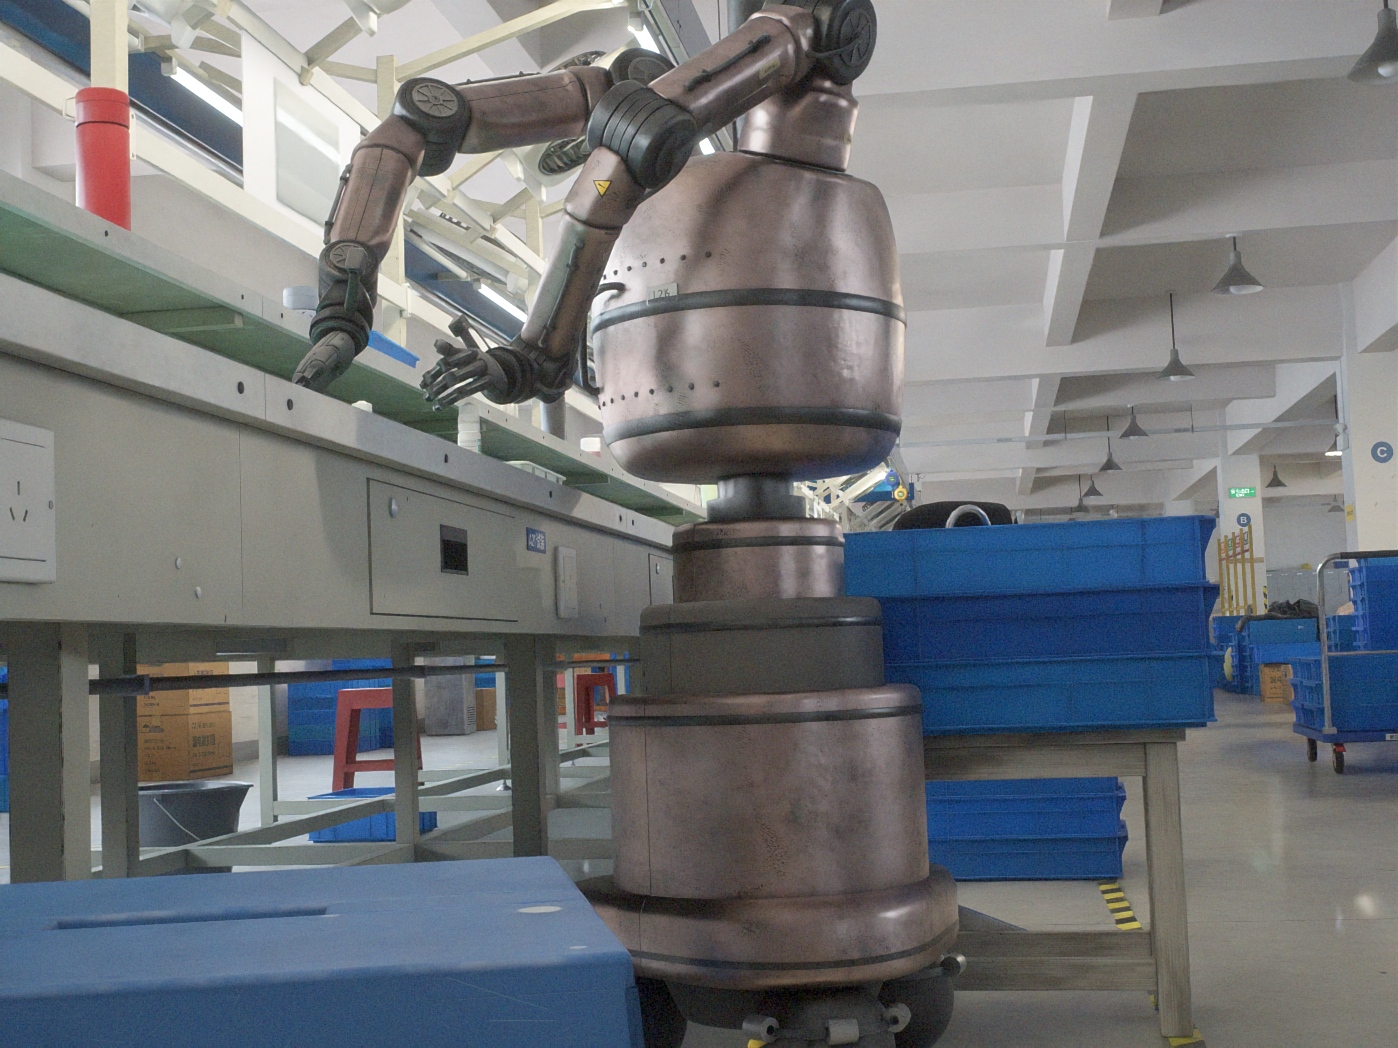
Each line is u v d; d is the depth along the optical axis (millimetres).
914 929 2127
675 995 2265
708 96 2068
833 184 2214
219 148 4825
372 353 3197
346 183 2205
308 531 1427
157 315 2666
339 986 503
